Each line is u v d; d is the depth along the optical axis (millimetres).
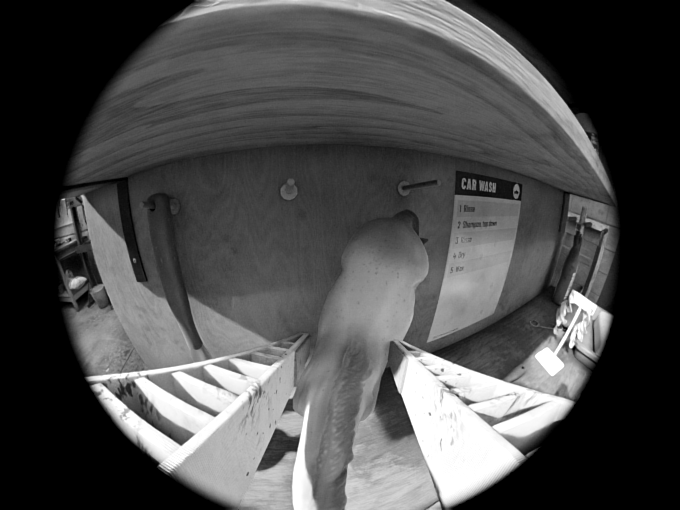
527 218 334
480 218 289
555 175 154
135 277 186
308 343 87
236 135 115
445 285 311
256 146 178
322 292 260
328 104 74
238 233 213
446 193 259
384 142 184
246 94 53
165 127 60
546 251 416
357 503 113
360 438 214
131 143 59
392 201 244
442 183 253
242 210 207
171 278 159
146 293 200
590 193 181
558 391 171
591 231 949
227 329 245
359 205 236
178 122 61
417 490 119
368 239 115
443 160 243
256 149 190
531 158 115
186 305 175
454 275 310
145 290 198
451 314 342
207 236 204
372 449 194
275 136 140
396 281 102
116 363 893
